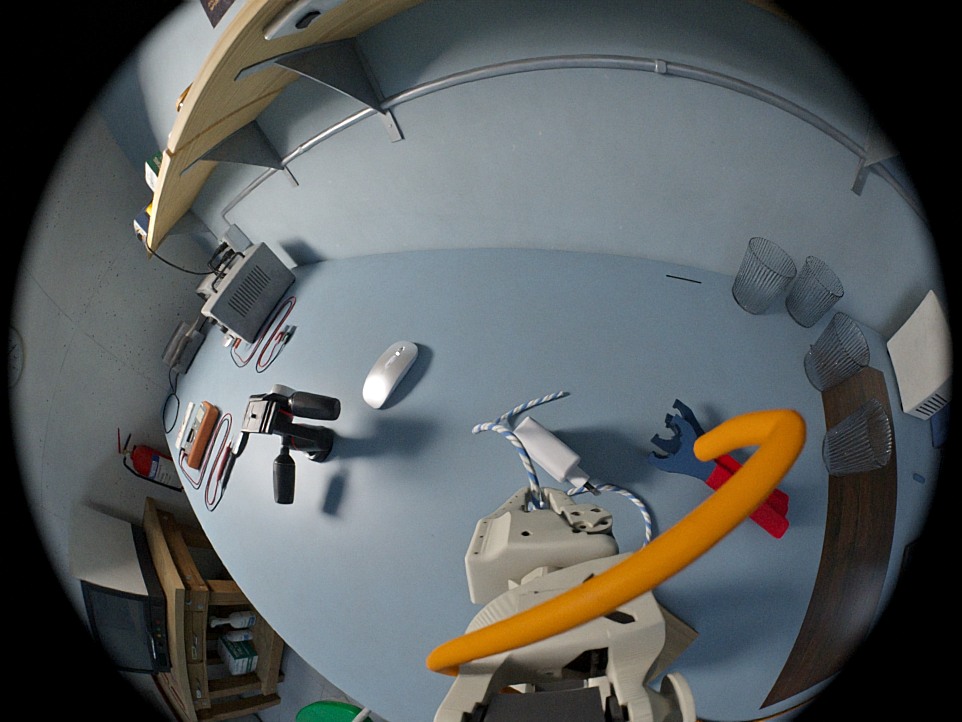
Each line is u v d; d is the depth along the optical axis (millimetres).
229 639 534
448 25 155
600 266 405
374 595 247
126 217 369
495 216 437
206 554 855
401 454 335
